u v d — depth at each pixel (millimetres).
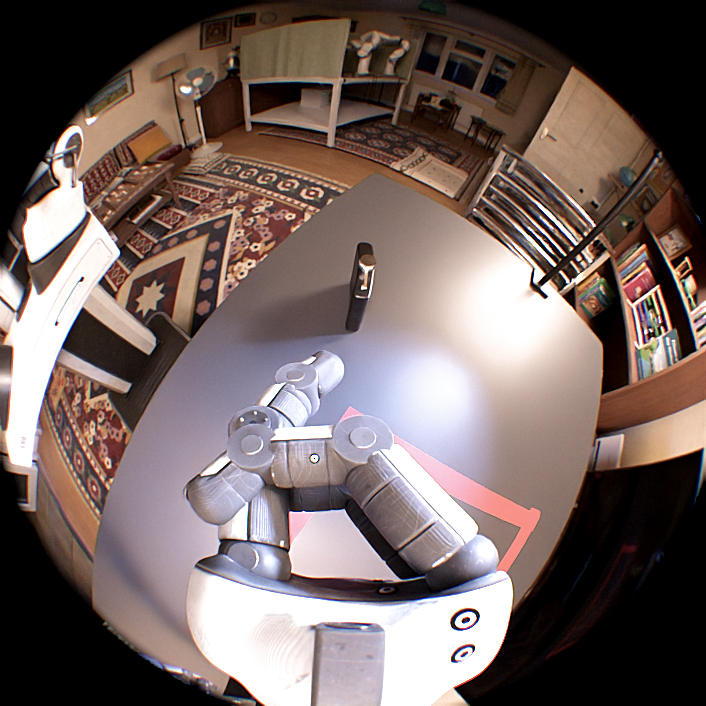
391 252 458
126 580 156
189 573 222
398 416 361
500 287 474
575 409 407
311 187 1524
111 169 959
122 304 1069
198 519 266
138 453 279
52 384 762
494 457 355
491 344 422
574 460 367
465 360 404
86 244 169
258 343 369
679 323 296
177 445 300
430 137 2232
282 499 86
